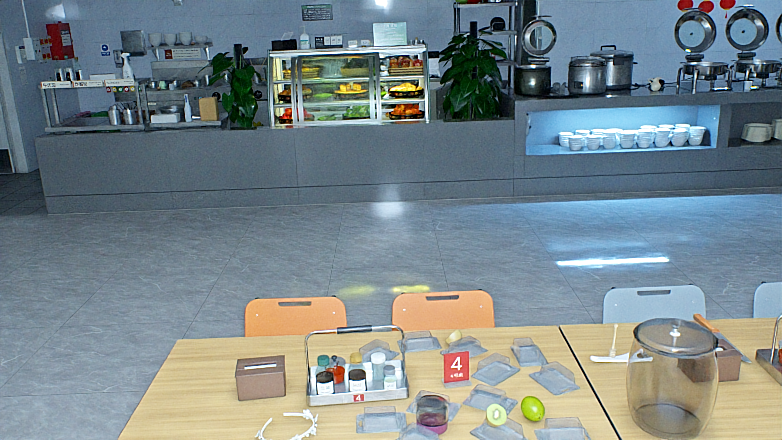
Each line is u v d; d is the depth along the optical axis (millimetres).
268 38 9784
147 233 6036
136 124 6680
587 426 1830
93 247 5728
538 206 6384
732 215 5922
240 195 6674
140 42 9657
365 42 6840
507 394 1991
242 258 5346
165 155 6554
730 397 1937
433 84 9013
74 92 9874
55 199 6668
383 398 1976
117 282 4967
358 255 5316
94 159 6559
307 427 1871
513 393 1995
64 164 6570
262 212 6524
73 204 6684
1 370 3797
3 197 7418
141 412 1972
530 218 6047
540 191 6693
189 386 2098
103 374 3712
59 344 4069
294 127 6526
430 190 6679
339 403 1969
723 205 6205
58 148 6525
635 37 8109
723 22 8071
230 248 5579
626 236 5509
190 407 1987
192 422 1914
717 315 4117
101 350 3976
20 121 8395
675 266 4872
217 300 4594
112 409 3382
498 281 4728
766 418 1838
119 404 3422
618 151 6600
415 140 6536
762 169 6657
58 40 9171
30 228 6304
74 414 3353
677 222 5796
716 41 8132
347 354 2252
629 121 6959
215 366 2209
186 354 2293
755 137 6728
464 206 6471
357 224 6063
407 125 6495
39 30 8947
